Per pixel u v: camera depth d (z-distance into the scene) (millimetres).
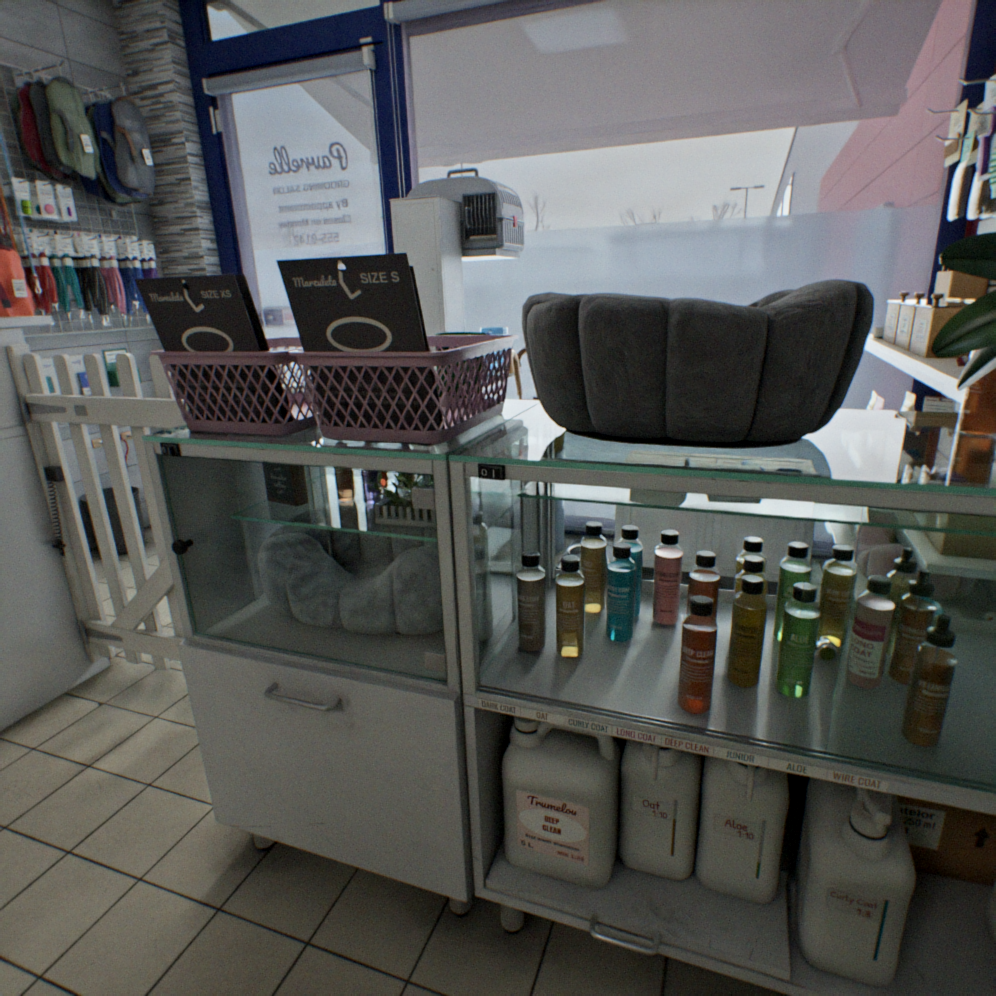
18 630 1781
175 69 2932
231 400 1012
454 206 2350
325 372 928
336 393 952
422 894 1238
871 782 794
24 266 2597
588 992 1056
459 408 949
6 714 1769
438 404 894
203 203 3141
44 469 1783
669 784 1017
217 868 1309
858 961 917
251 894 1250
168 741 1693
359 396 925
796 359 742
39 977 1108
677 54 3280
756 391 767
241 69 2932
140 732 1733
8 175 2369
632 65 3390
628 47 3255
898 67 3260
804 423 793
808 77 3388
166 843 1374
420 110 3959
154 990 1081
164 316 980
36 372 1707
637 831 1068
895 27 2985
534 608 1054
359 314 864
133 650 1892
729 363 749
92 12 2842
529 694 963
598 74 3485
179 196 3113
